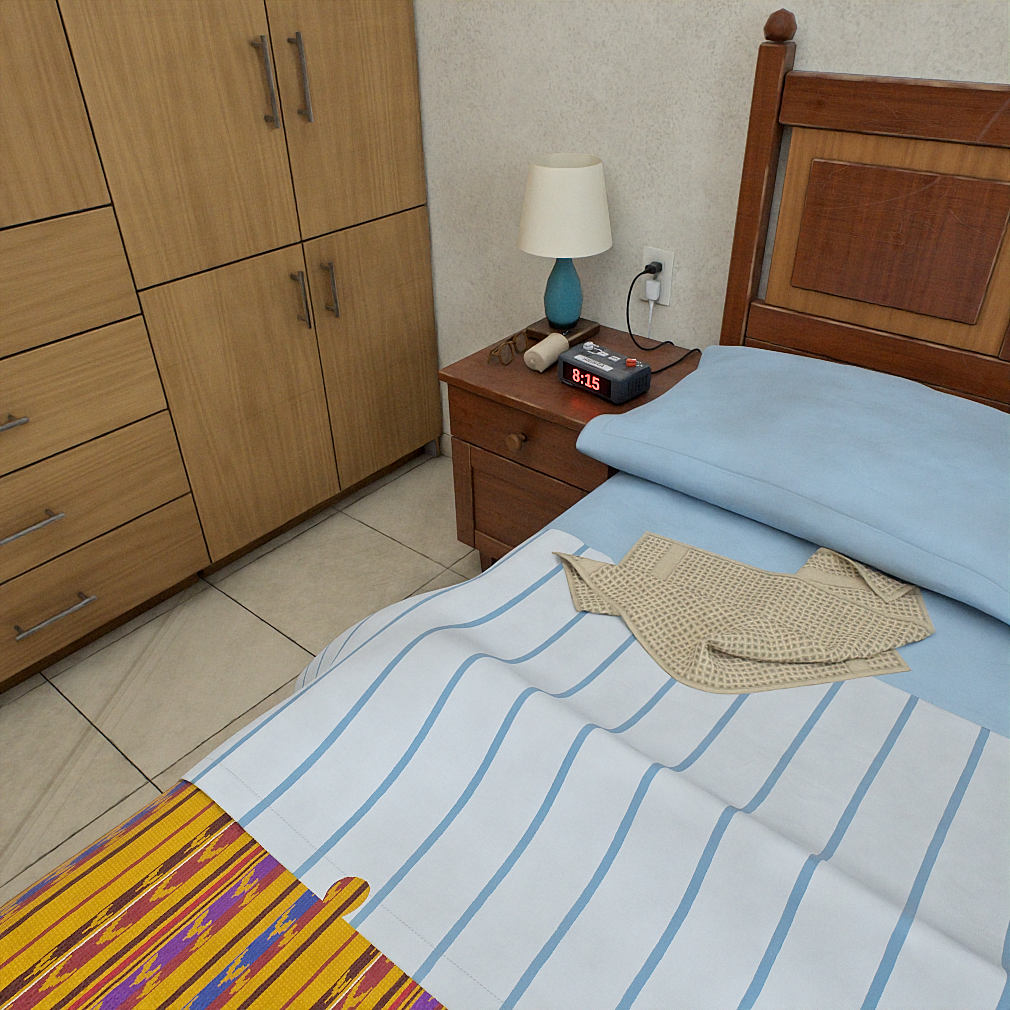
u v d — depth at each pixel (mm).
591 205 1598
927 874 749
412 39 1848
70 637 1710
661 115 1577
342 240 1893
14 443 1487
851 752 863
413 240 2062
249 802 806
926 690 937
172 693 1704
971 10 1205
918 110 1255
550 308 1753
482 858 768
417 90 1909
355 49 1745
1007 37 1192
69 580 1664
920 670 963
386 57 1812
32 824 1454
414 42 1855
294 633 1846
